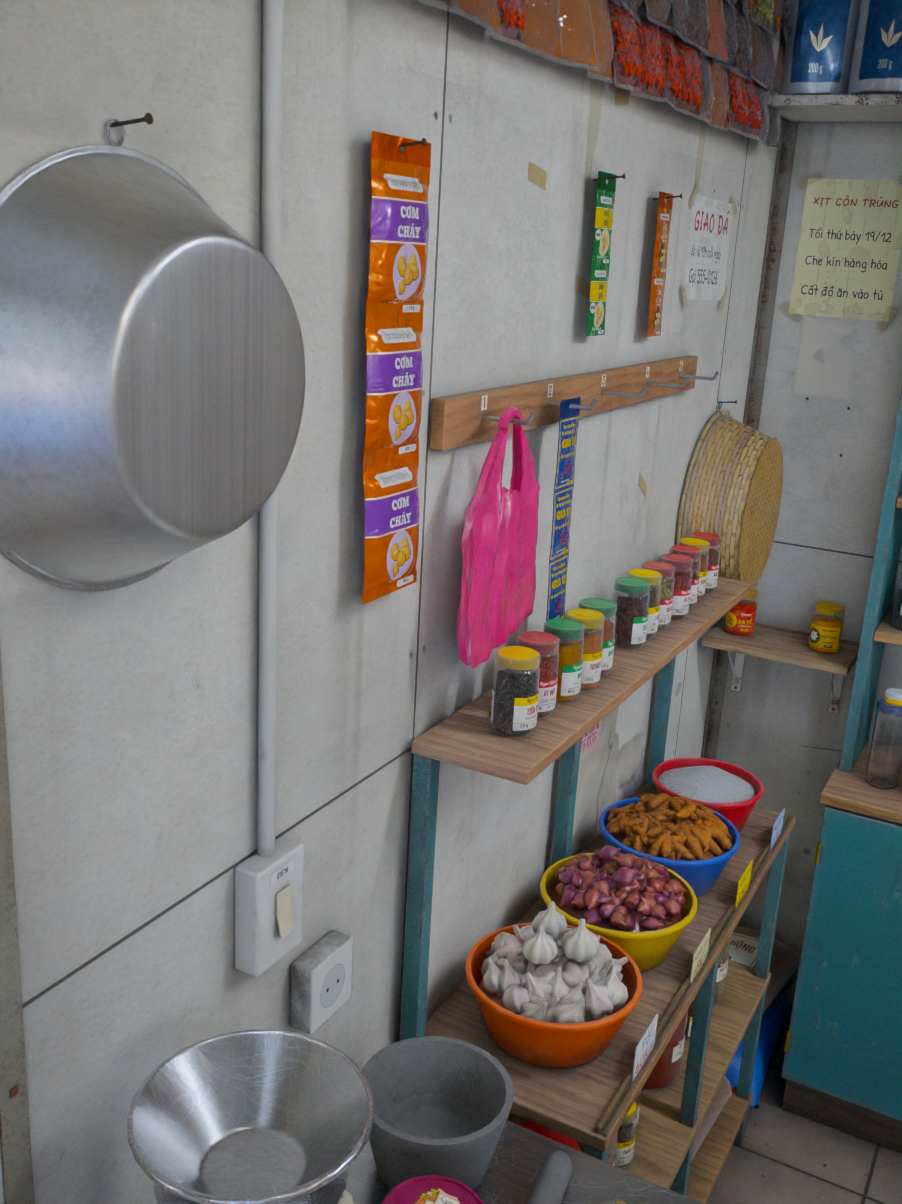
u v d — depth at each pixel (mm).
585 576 1914
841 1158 2501
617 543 2024
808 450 2602
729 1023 2253
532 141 1458
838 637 2549
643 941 1727
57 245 775
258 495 930
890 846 2343
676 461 2240
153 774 1035
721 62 1909
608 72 1516
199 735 1083
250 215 1012
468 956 1638
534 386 1551
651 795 2103
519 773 1379
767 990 2673
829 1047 2508
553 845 1979
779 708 2771
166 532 847
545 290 1573
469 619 1393
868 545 2586
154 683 1014
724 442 2339
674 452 2218
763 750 2815
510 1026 1534
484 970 1623
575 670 1582
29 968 943
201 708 1079
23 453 785
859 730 2487
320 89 1065
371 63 1127
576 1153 1363
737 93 1989
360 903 1428
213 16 928
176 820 1077
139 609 979
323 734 1278
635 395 1746
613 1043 1620
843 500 2590
